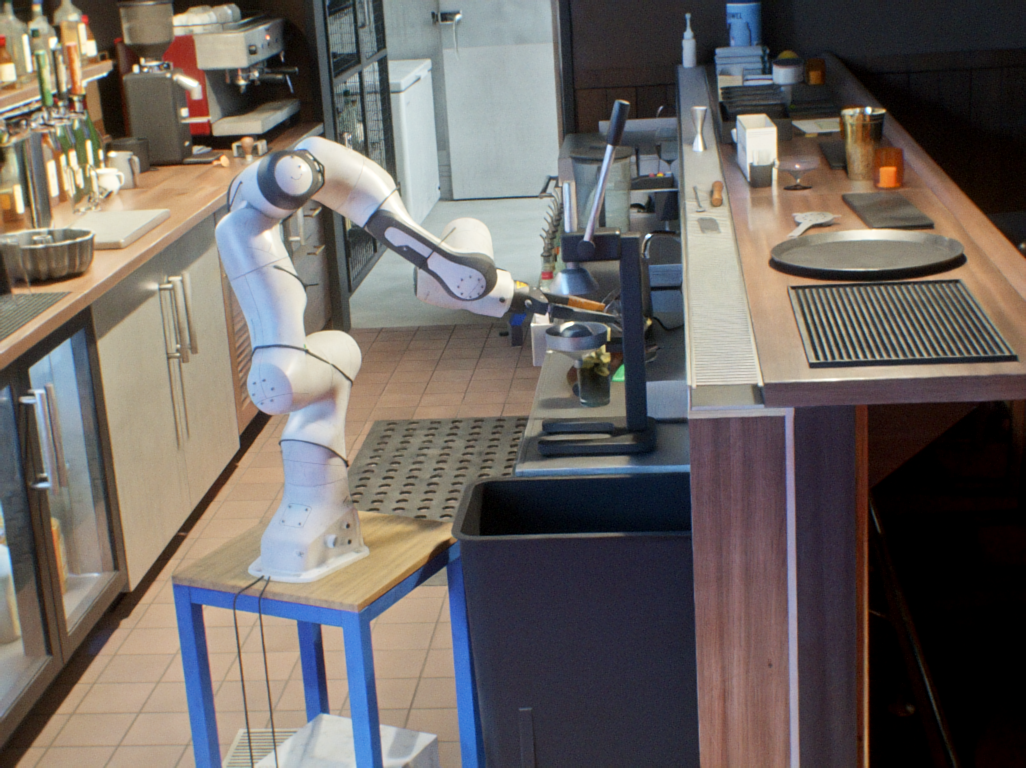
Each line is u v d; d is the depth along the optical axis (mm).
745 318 2867
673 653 2856
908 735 3641
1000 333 2626
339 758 3177
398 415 6099
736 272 3194
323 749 3214
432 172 9878
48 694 4088
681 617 2833
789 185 4016
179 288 4805
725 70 5387
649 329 3942
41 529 3880
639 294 3146
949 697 3795
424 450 5698
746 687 2628
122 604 4590
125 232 4699
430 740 3222
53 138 4629
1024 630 4099
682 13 6724
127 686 4103
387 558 3018
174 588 3010
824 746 2645
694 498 2546
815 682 2615
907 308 2836
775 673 2617
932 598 4309
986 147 6774
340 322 7199
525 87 9985
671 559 2800
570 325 3196
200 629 3037
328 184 3014
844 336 2691
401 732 3260
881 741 3623
